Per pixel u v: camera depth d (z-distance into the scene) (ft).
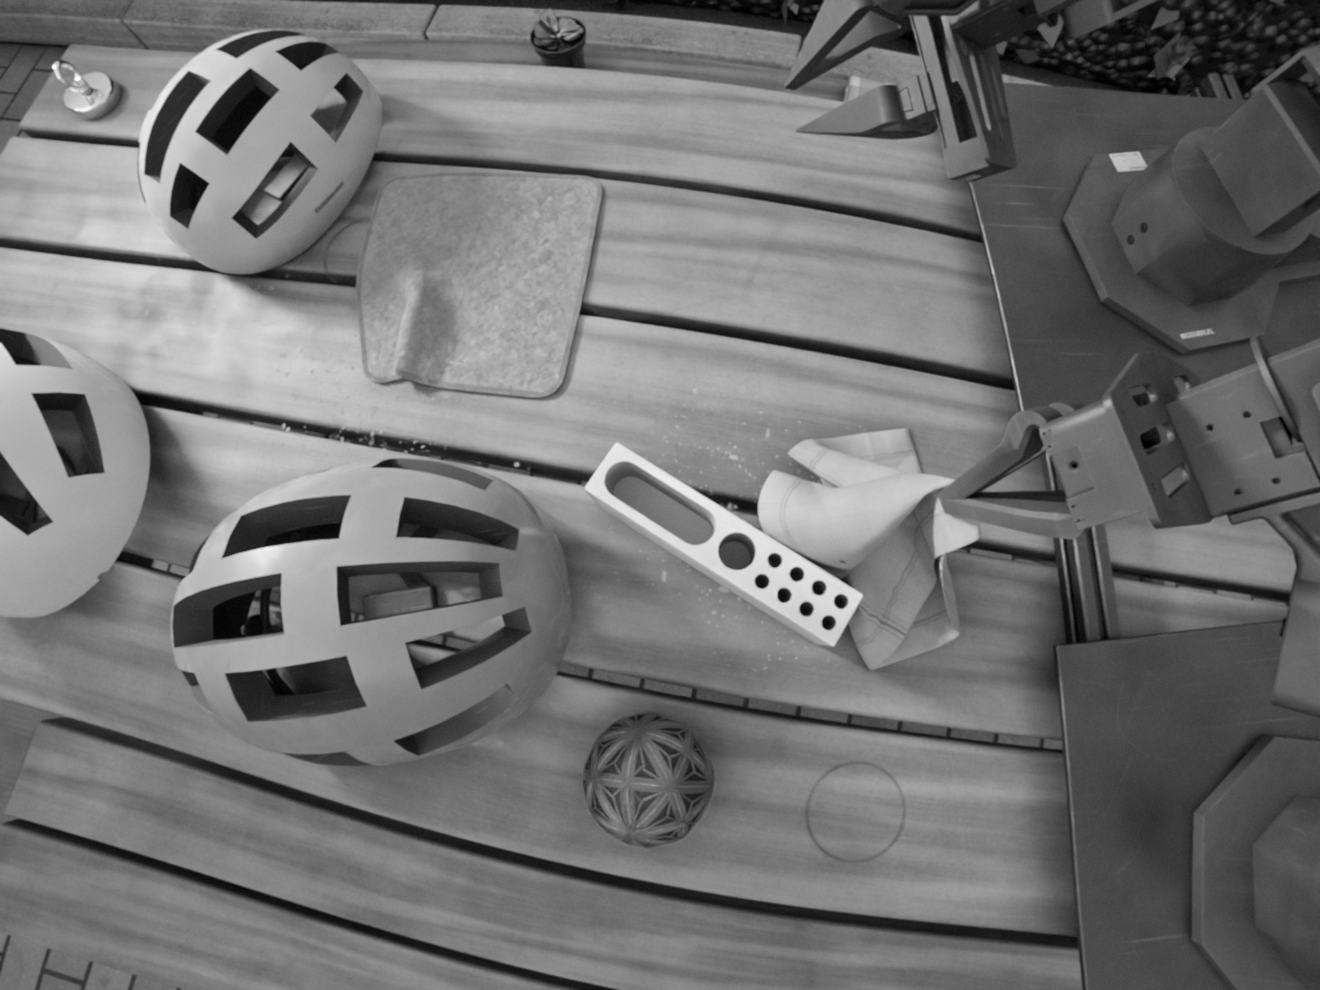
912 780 1.366
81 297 1.697
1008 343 1.509
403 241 1.711
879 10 0.898
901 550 1.353
